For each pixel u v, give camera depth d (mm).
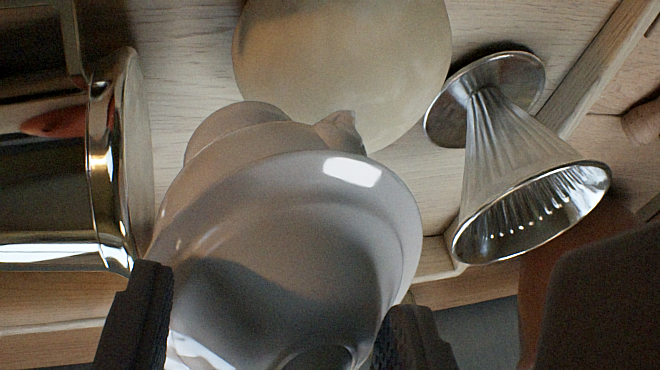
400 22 244
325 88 250
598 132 550
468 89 382
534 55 379
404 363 152
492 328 959
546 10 343
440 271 571
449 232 581
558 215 391
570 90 406
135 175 250
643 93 508
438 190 510
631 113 518
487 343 941
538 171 304
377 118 269
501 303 992
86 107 226
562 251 636
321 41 239
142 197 269
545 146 328
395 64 251
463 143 433
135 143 255
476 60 354
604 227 624
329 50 241
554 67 398
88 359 693
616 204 661
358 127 271
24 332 427
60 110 226
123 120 224
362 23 239
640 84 493
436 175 486
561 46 378
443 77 282
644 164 659
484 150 350
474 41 351
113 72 232
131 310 131
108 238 231
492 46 360
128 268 242
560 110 418
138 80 273
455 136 424
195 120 343
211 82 320
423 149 444
